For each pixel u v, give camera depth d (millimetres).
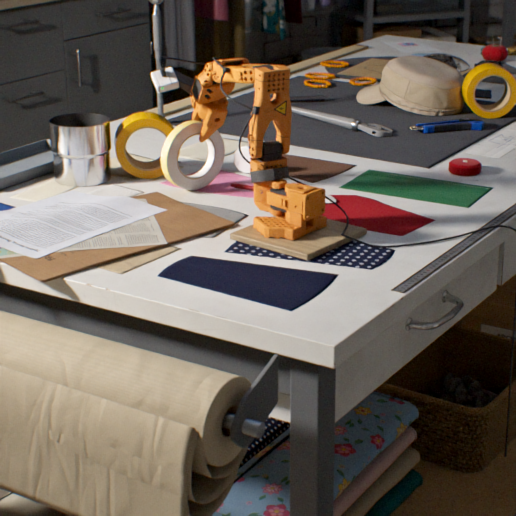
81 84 4486
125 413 1517
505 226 1929
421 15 6460
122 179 2144
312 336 1521
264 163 1858
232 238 1851
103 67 4642
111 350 1574
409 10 6490
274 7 5524
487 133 2476
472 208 2017
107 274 1712
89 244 1804
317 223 1864
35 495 1627
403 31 6479
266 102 1822
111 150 2321
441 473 2550
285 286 1677
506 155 2328
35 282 1727
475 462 2538
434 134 2466
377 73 3010
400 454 2406
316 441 1589
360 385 1710
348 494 2219
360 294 1654
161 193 2035
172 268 1736
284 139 1867
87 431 1545
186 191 2083
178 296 1639
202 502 1520
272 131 2470
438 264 1764
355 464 2221
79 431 1551
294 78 2949
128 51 4754
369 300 1635
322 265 1757
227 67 1891
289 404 1658
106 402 1533
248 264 1756
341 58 3199
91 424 1540
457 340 2876
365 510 2277
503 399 2566
